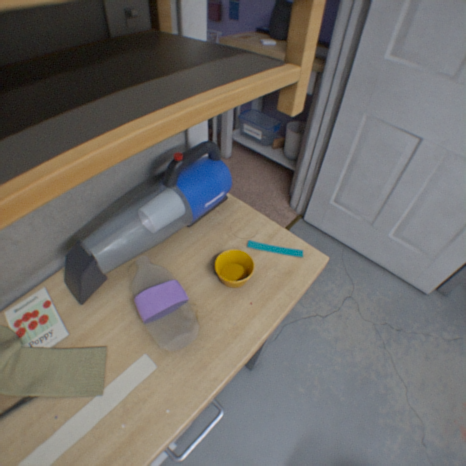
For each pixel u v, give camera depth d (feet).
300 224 5.735
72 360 1.221
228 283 1.495
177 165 1.533
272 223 1.899
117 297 1.479
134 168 1.685
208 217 1.910
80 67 0.836
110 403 1.117
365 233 4.887
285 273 1.636
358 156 4.138
